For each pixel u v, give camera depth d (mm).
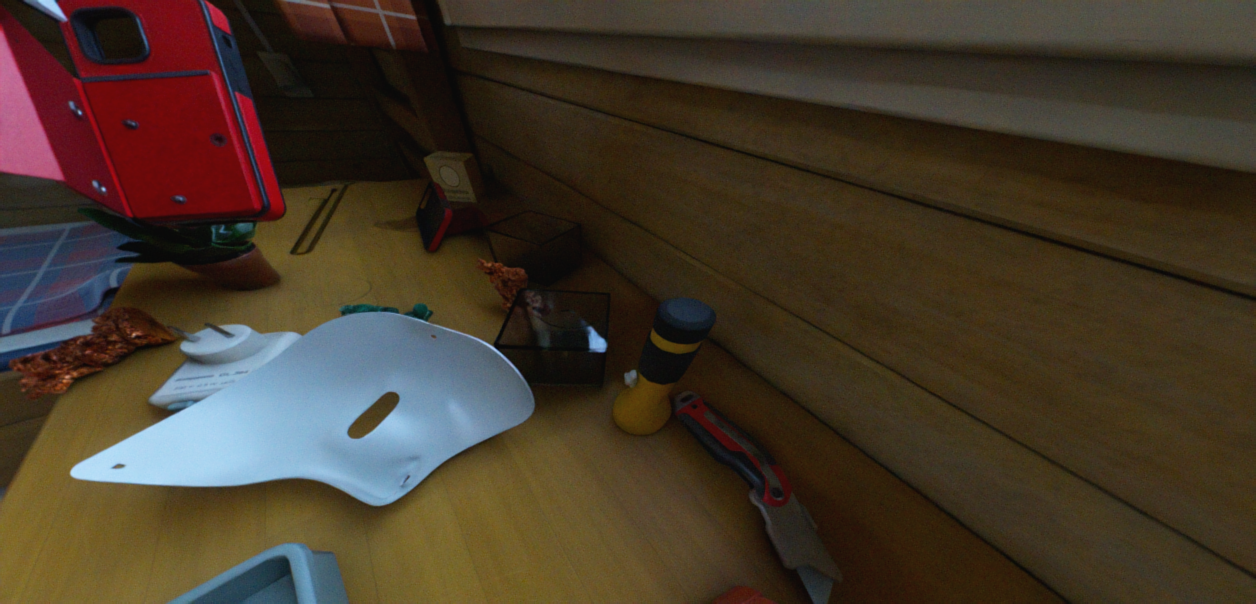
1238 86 76
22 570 152
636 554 179
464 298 342
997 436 174
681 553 181
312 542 170
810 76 140
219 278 297
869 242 174
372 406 234
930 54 110
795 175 188
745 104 190
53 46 744
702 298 312
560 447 223
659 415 215
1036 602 178
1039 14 82
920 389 194
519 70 370
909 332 180
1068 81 93
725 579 173
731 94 193
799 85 145
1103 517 153
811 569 173
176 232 250
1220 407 113
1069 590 181
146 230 262
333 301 319
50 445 195
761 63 152
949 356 171
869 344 202
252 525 173
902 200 157
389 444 191
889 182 155
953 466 199
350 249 396
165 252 278
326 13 339
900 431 215
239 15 839
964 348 164
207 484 151
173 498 179
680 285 330
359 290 336
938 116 116
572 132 347
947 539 199
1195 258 103
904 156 146
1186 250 104
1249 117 77
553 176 435
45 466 186
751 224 227
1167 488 132
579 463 215
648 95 242
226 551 164
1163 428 125
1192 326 109
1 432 603
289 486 189
